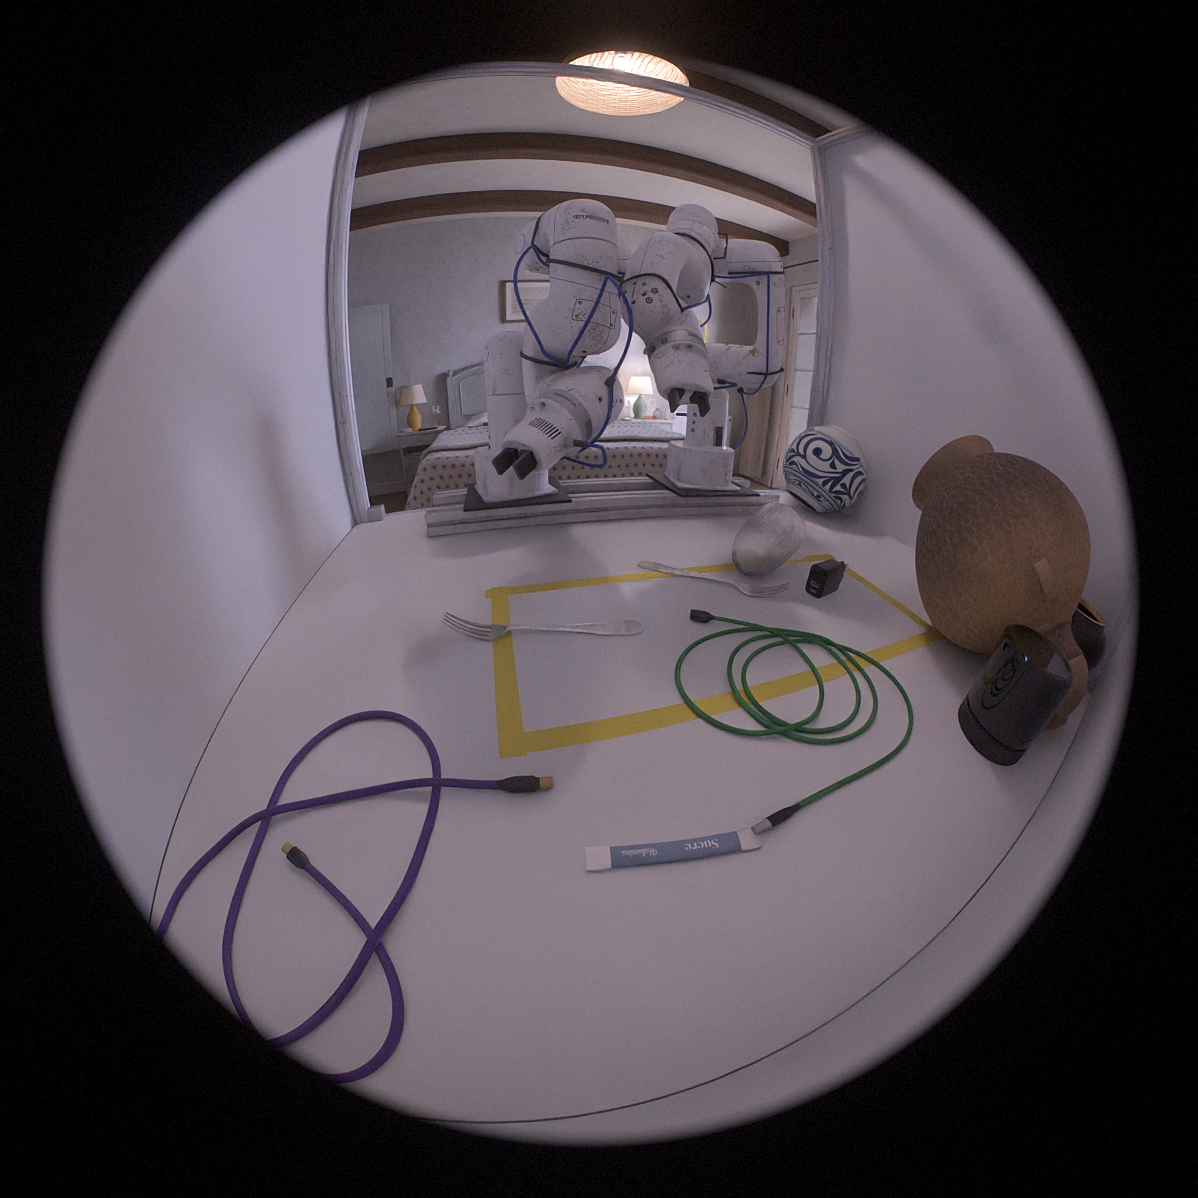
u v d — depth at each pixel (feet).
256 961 0.314
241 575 1.024
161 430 0.564
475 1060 0.282
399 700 0.969
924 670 1.040
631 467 6.738
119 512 0.447
